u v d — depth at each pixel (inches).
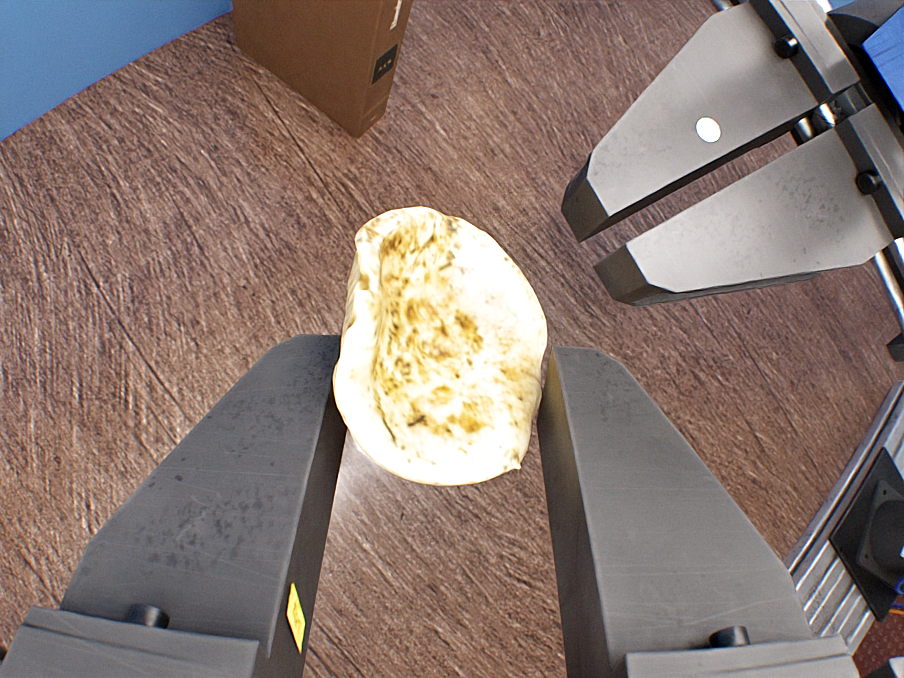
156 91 17.68
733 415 20.04
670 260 4.78
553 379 4.83
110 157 16.81
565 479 4.17
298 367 4.55
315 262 17.66
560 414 4.49
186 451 3.79
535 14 22.32
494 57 21.20
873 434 21.04
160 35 17.62
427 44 20.62
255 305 16.92
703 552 3.33
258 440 3.92
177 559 3.12
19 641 2.33
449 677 15.69
